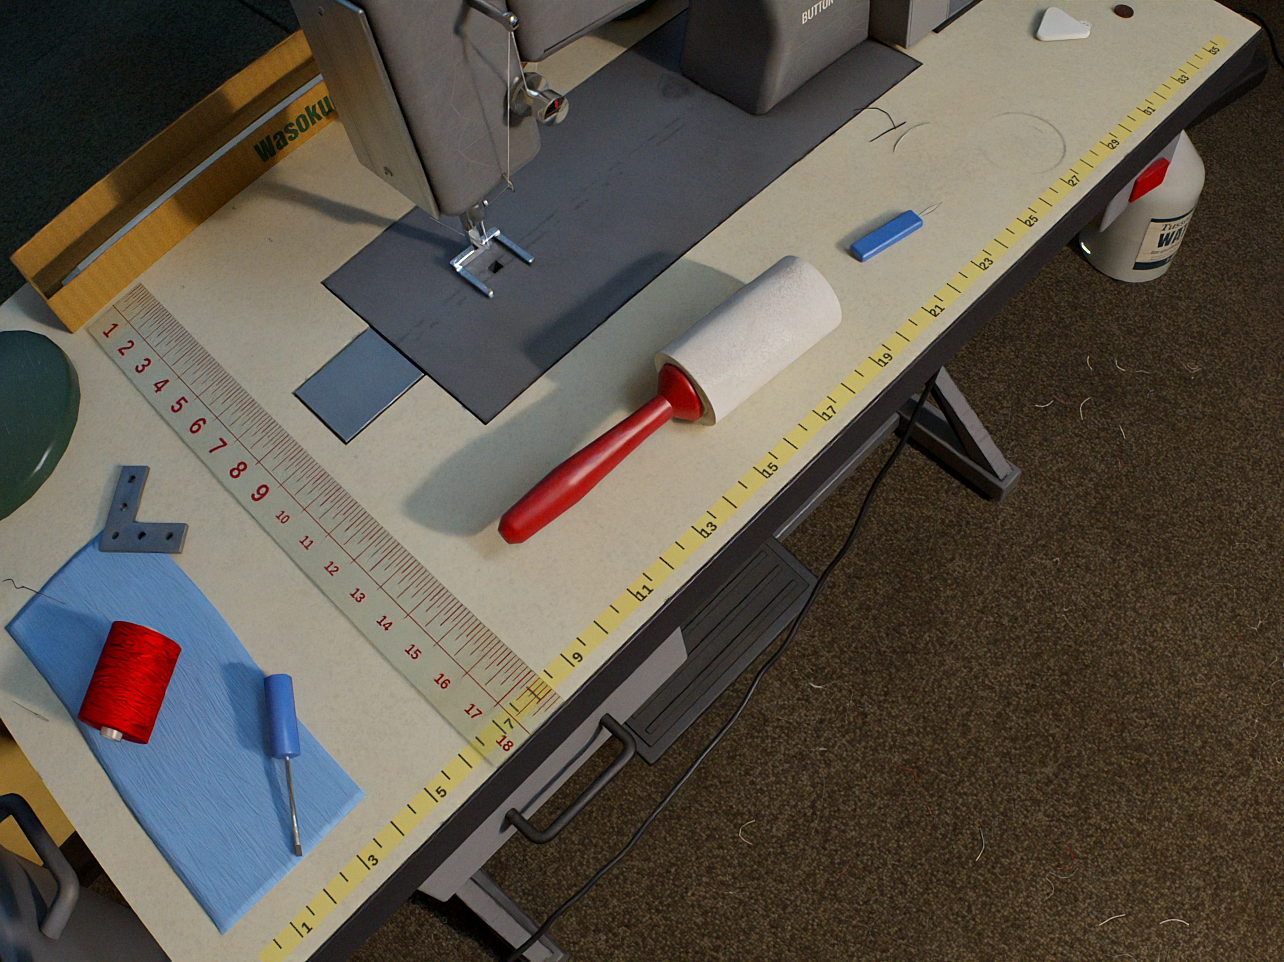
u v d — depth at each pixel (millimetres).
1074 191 727
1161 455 1503
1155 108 757
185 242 749
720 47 746
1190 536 1455
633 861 1324
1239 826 1304
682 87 779
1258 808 1311
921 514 1483
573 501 621
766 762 1364
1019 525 1471
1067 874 1295
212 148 780
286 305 718
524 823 658
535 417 673
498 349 694
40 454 667
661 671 712
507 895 1290
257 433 680
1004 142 746
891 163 741
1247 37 789
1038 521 1472
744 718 1387
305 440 676
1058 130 750
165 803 588
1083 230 1615
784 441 659
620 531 641
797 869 1313
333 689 612
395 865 572
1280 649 1389
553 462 660
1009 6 805
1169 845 1301
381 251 732
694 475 653
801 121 760
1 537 662
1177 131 791
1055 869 1298
